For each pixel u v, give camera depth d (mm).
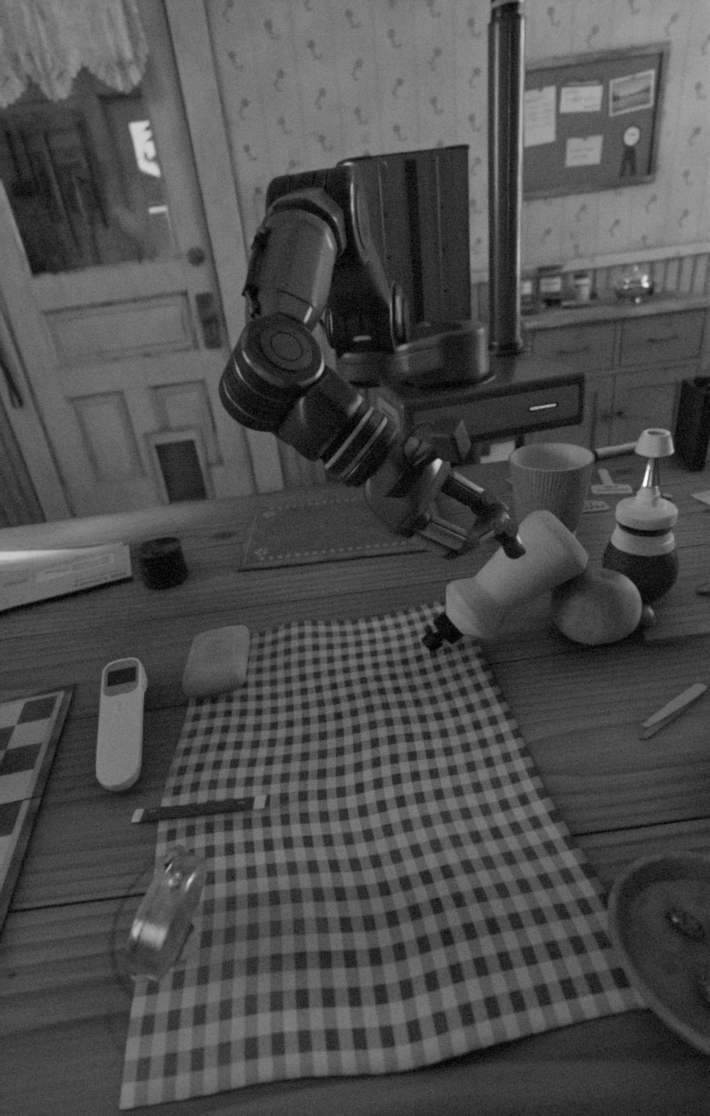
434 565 779
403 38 1991
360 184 569
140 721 540
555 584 567
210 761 526
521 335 2087
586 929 367
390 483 444
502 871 406
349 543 850
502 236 949
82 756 551
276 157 2120
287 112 2063
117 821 482
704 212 2282
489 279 997
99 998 367
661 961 342
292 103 2052
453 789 469
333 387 434
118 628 736
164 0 1914
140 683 570
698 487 885
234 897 412
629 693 538
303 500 1006
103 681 575
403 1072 317
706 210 2279
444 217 930
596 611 561
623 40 2031
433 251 953
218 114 2038
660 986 331
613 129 2136
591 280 2359
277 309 441
